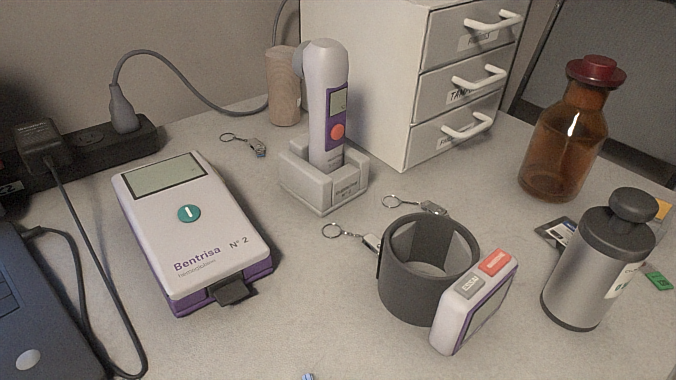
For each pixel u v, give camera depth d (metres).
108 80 0.575
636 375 0.325
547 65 0.968
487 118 0.539
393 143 0.511
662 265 0.416
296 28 0.725
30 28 0.490
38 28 0.495
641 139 0.856
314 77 0.387
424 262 0.408
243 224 0.386
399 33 0.438
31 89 0.522
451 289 0.303
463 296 0.297
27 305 0.337
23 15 0.480
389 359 0.330
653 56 0.819
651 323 0.362
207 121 0.604
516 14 0.460
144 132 0.515
